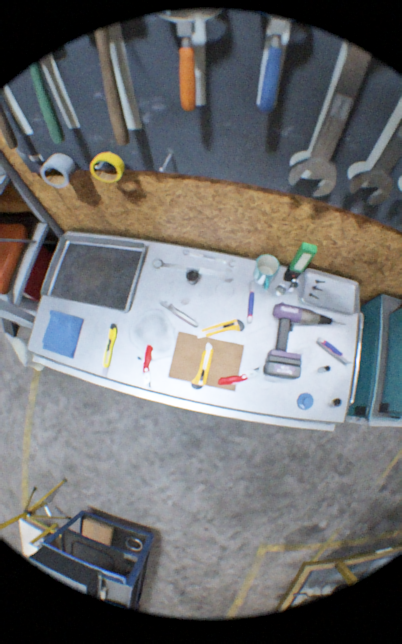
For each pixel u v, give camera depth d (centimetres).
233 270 105.2
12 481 164.6
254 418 94.9
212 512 165.8
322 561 145.0
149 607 130.7
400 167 43.1
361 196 57.5
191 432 182.7
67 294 102.9
